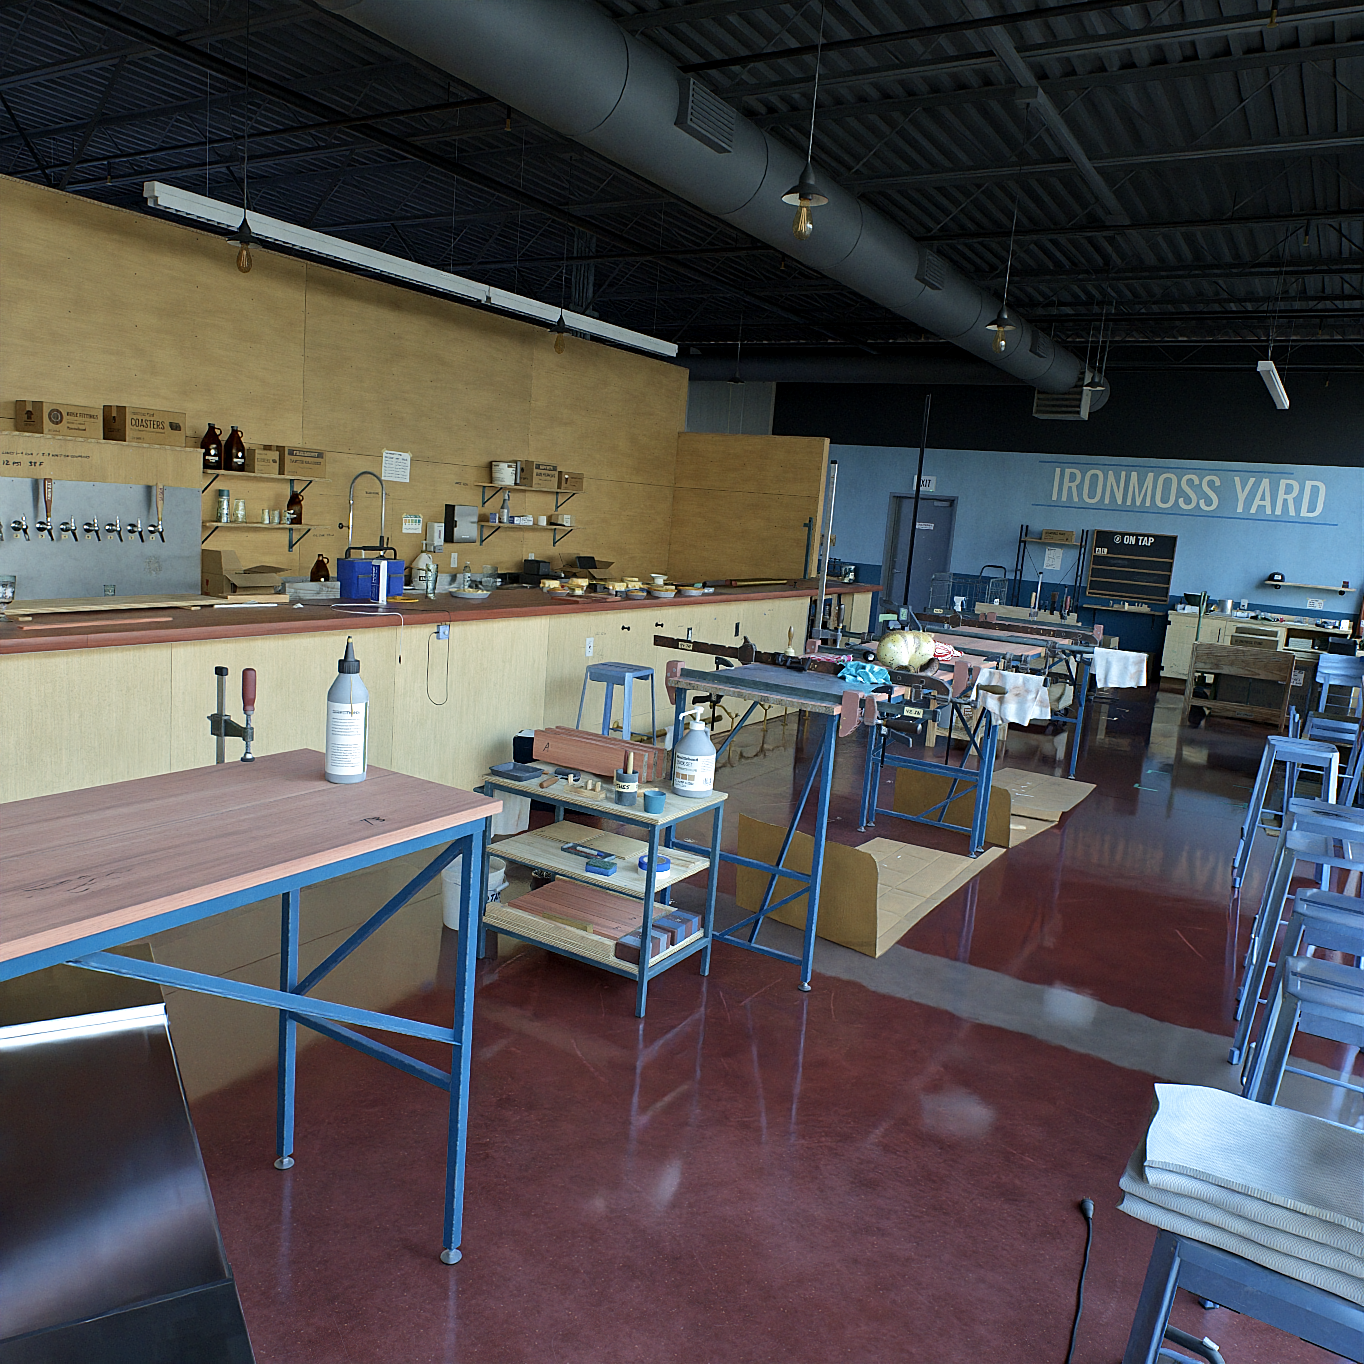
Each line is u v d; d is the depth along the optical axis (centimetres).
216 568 668.2
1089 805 713.9
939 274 742.9
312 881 194.0
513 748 597.0
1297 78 592.1
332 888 465.9
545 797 383.5
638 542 1128.8
